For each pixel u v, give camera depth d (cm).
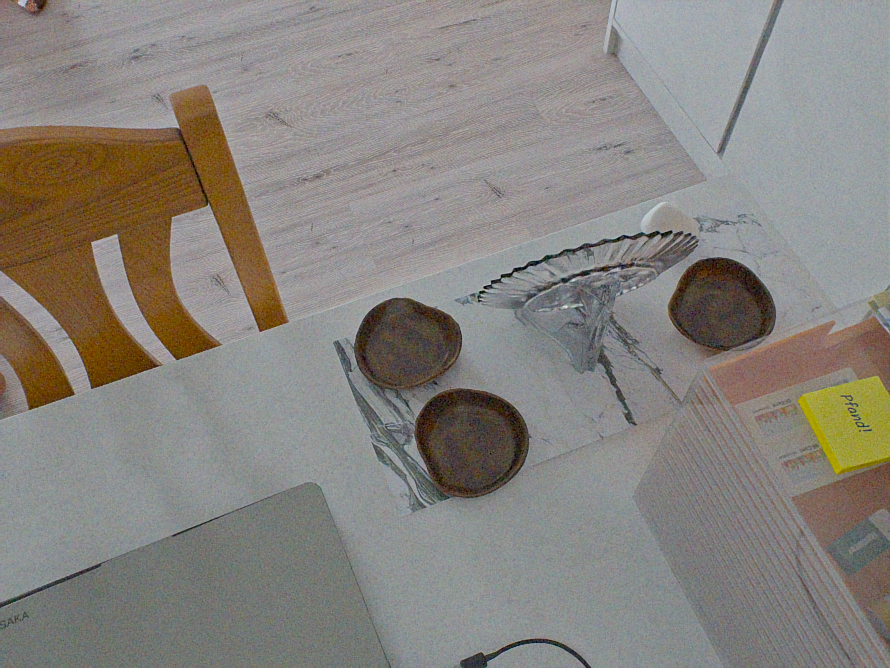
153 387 81.7
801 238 159.6
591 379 81.2
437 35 213.2
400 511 74.9
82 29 216.5
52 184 69.3
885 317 52.6
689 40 172.7
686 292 85.3
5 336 80.4
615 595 71.0
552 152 192.8
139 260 79.5
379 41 212.4
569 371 81.7
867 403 50.4
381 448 78.0
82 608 66.9
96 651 65.3
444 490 73.8
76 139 67.2
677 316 83.7
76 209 72.0
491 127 197.0
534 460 77.1
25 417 80.3
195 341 91.0
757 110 159.2
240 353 83.4
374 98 202.4
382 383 79.2
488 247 179.5
